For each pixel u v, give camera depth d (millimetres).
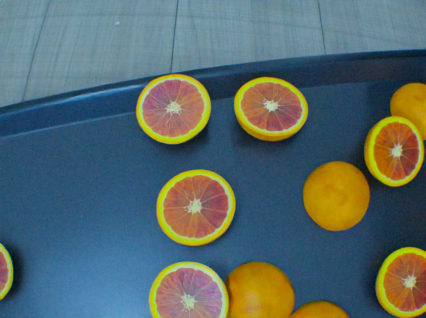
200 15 485
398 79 447
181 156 418
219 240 393
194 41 474
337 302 374
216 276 347
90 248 389
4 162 415
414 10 497
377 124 381
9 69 466
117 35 477
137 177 411
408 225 396
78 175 411
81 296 375
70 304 372
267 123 389
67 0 497
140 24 482
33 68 465
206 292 344
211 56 467
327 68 430
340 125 429
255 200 405
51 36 479
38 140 423
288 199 405
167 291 349
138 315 371
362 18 488
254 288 348
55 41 477
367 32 482
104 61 466
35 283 377
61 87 457
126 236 394
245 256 389
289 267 385
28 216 398
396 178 385
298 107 399
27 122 419
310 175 405
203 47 471
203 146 421
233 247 391
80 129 426
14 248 387
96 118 429
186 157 417
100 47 472
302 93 439
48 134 425
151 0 493
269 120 390
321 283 380
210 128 427
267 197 406
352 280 381
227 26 480
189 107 396
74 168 414
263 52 469
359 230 395
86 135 424
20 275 379
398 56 431
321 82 439
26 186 407
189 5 490
